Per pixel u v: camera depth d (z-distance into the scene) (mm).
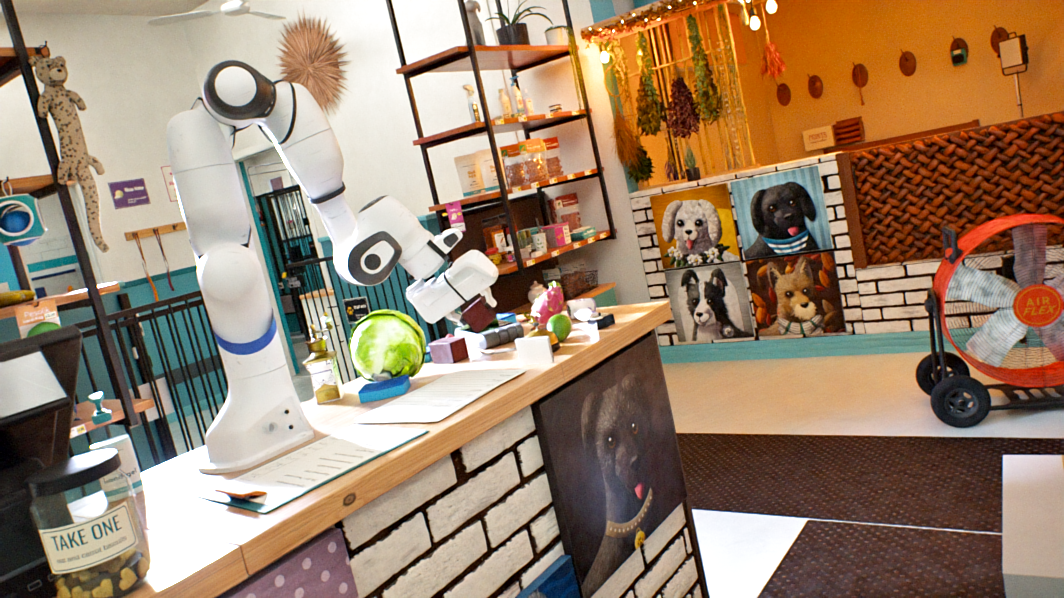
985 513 2500
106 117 6551
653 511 1922
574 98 5035
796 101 6931
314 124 1502
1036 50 5867
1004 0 5907
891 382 3837
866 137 6674
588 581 1685
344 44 6059
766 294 4587
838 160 4207
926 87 6333
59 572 939
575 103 5040
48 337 1058
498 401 1493
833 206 4285
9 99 5995
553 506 1658
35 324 2329
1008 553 1744
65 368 1100
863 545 2476
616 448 1820
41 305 2338
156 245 6780
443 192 5852
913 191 4044
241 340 1467
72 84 6365
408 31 5684
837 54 6652
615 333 1840
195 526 1167
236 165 7364
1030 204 3760
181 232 6968
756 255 4566
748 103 6689
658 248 4945
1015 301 3077
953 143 3890
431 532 1383
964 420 3137
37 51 2431
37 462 1067
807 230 4366
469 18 4221
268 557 1086
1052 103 5886
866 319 4321
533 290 4656
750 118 6693
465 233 4685
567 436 1675
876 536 2511
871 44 6487
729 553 2615
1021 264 3133
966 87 6176
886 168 4089
